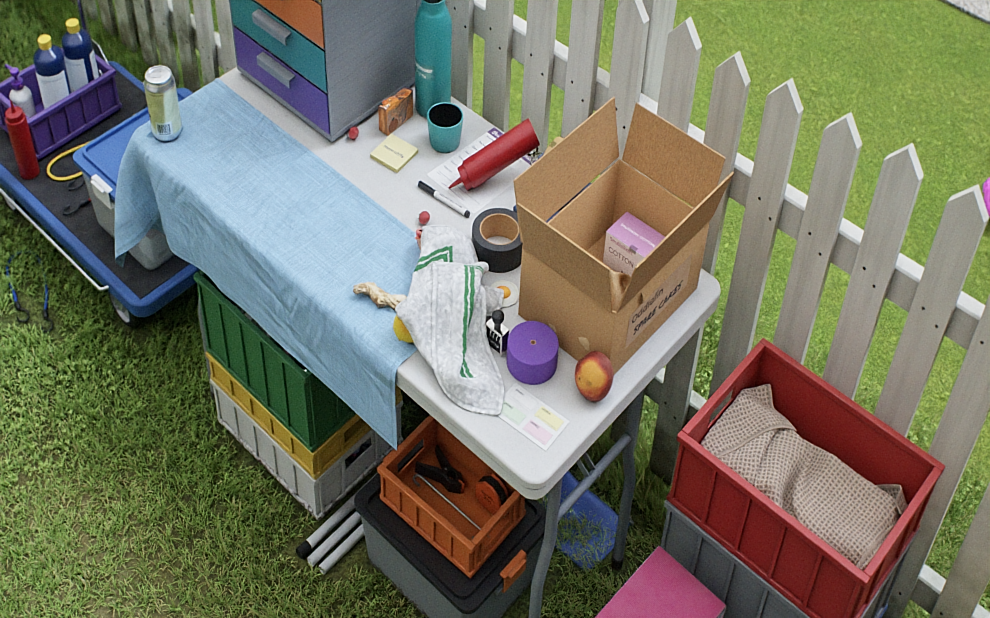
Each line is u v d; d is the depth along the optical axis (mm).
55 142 3331
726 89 2193
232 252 2403
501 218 2340
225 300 2647
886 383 2228
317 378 2558
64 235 3137
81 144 3372
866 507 2177
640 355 2175
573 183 2195
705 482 2162
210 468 2891
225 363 2802
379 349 2164
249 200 2414
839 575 2012
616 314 2029
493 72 2645
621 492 2889
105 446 2944
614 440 2929
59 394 3032
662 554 2205
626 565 2766
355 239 2349
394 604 2681
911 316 2118
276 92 2594
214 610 2653
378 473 2670
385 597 2695
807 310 2289
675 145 2193
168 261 3082
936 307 2072
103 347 3128
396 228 2373
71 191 3244
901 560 2272
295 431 2679
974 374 2076
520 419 2070
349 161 2502
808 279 2253
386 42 2524
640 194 2283
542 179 2122
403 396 3072
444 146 2511
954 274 2016
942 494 2249
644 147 2241
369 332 2187
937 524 2291
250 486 2863
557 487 2229
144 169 2567
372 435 2846
